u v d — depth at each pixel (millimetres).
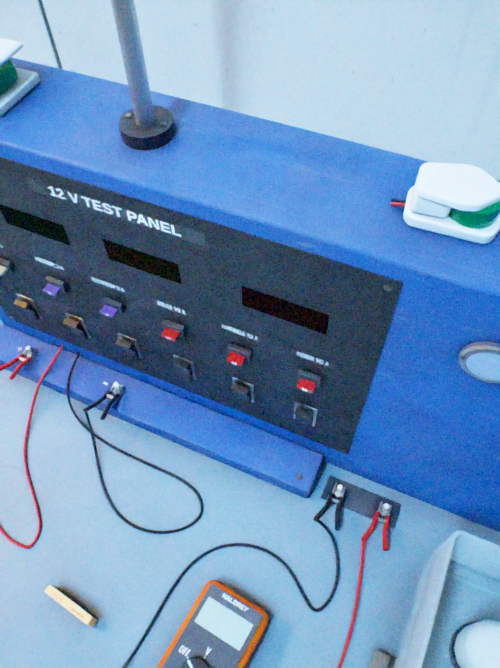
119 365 852
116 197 528
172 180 501
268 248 493
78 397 859
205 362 718
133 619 702
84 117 556
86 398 847
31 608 711
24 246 681
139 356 789
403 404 600
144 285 632
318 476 800
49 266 694
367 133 599
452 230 448
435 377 538
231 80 618
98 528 766
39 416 863
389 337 520
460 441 610
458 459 642
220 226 497
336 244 456
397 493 783
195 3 564
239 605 674
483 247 449
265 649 680
